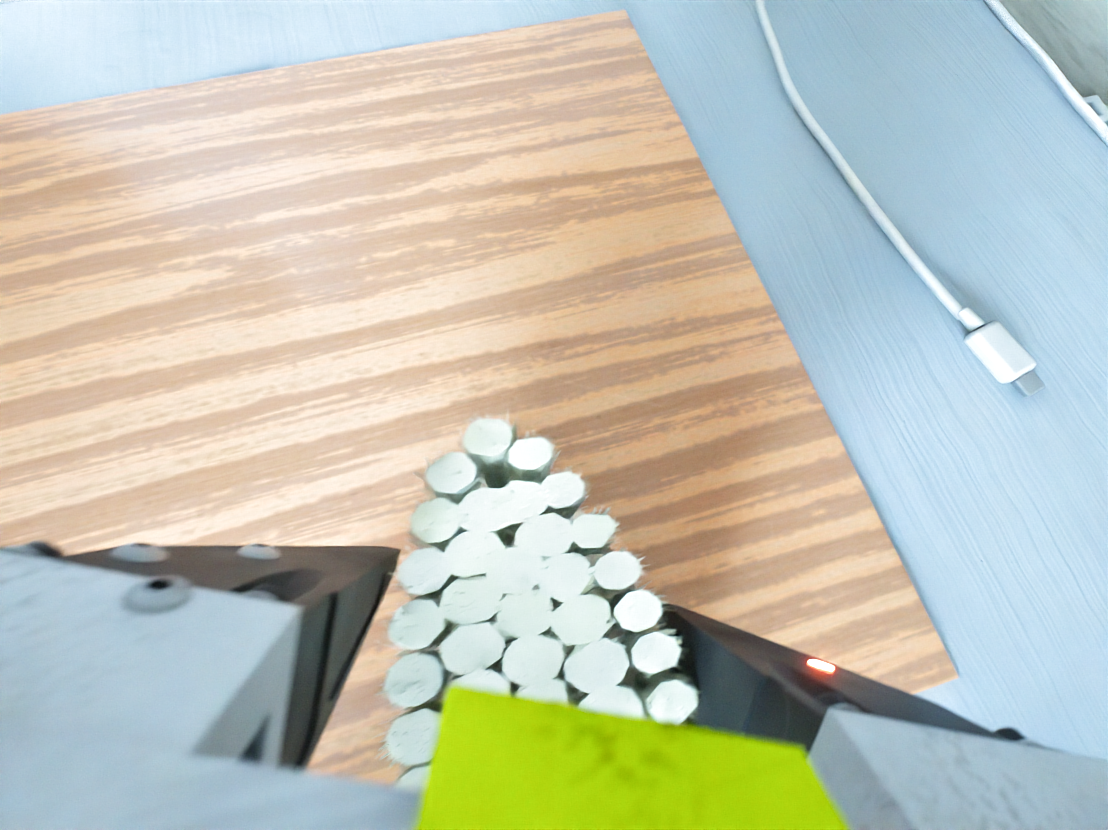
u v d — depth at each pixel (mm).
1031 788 60
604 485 158
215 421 161
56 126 200
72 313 173
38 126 199
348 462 158
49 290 175
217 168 195
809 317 182
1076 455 168
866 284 188
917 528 158
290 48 220
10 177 191
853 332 181
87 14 224
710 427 165
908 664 143
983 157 210
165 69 214
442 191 194
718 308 180
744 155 207
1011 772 62
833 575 151
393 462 158
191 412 162
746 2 239
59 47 216
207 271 180
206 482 155
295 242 185
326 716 86
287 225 187
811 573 151
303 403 164
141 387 164
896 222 198
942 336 181
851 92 221
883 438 168
